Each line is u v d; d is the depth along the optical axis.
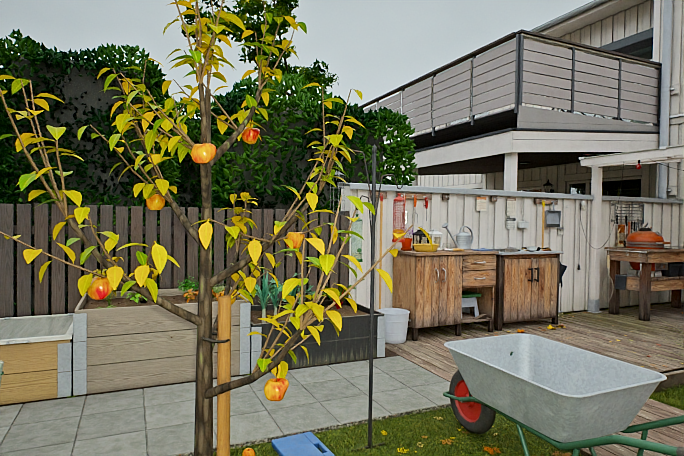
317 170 1.601
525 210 5.923
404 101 8.866
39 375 3.078
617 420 2.011
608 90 6.995
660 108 7.525
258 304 4.515
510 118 6.983
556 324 5.586
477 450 2.551
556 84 6.545
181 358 3.447
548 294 5.499
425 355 4.227
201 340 1.537
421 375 3.684
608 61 6.978
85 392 3.189
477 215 5.632
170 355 3.415
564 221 6.218
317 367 3.845
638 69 7.269
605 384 2.276
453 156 7.323
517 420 2.184
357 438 2.671
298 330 1.196
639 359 4.199
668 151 5.337
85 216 1.140
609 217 6.621
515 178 6.354
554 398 1.873
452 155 7.346
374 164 2.517
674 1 7.337
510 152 6.321
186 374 3.465
